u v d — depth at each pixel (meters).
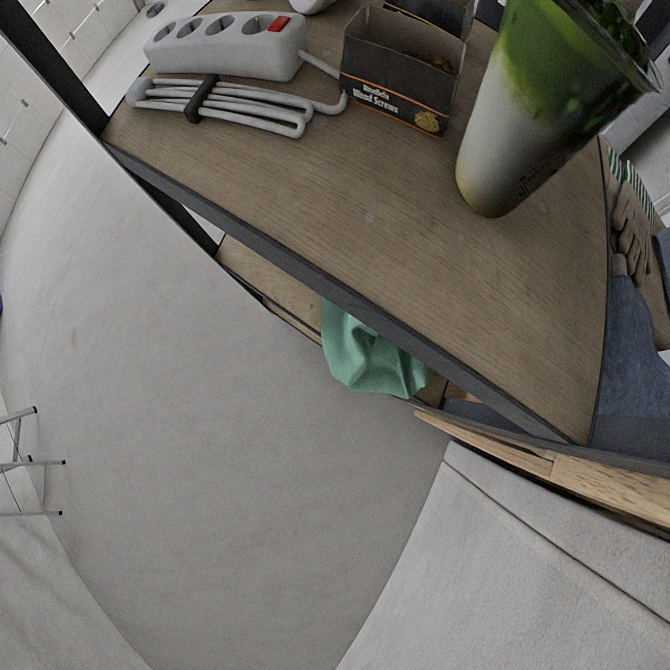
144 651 0.731
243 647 0.818
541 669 0.189
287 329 1.134
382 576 0.924
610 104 0.055
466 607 0.455
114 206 1.291
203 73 0.218
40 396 1.021
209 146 0.194
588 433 0.146
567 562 0.274
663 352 0.177
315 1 0.209
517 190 0.134
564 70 0.061
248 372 1.098
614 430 0.122
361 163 0.187
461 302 0.167
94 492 0.935
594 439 0.141
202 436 1.039
